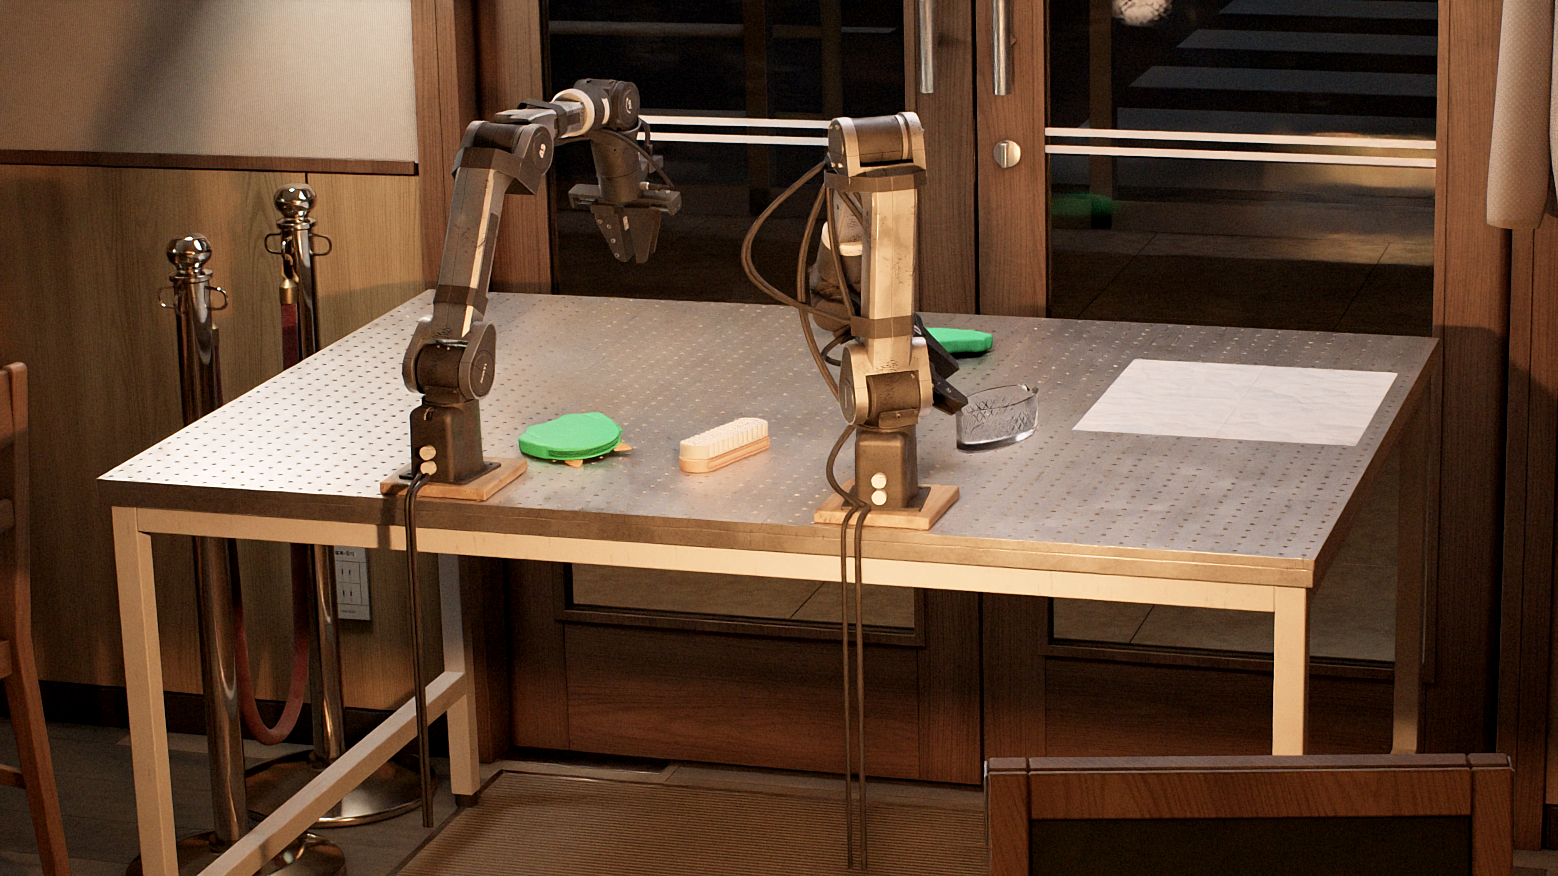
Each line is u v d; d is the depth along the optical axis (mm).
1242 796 3043
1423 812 3034
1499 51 4658
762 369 4684
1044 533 3943
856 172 3906
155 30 5380
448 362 4133
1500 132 4661
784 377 4640
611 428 4313
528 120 4226
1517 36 4622
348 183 5354
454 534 4143
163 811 4381
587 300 5096
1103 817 3051
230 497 4210
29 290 5568
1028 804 3056
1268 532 3929
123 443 5593
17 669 4923
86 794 5449
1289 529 3934
